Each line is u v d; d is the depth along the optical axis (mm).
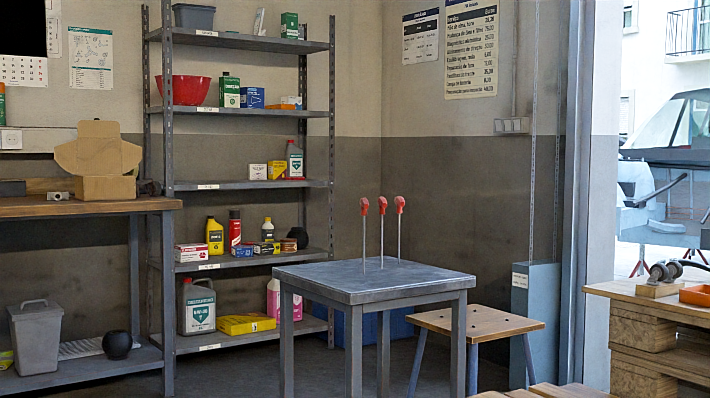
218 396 3146
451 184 3878
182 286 3642
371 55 4335
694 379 1737
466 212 3786
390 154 4340
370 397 3147
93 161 3105
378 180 4430
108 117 3469
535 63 3345
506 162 3526
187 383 3315
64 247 3394
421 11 4037
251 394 3174
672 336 1870
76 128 3277
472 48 3698
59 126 3344
